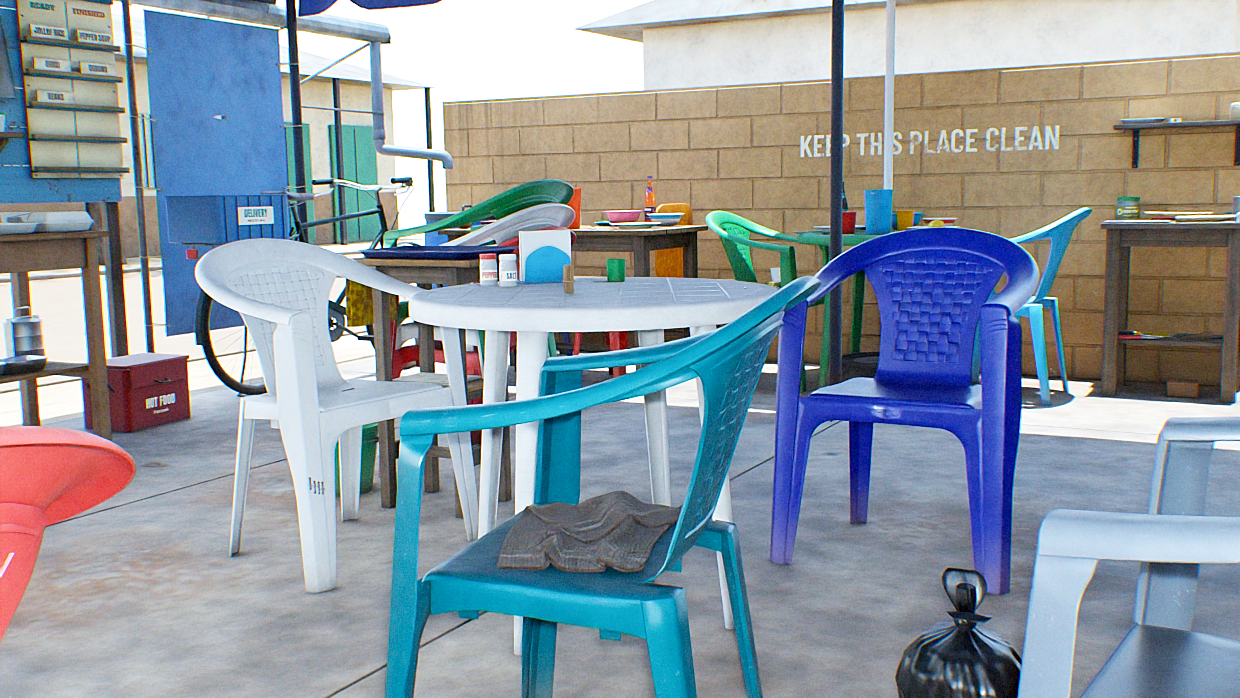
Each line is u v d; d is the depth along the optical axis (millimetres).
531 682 2128
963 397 2898
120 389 4854
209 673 2421
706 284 2787
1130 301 5614
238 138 5822
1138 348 5627
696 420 4912
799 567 3011
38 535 829
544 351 2452
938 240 3254
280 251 3334
